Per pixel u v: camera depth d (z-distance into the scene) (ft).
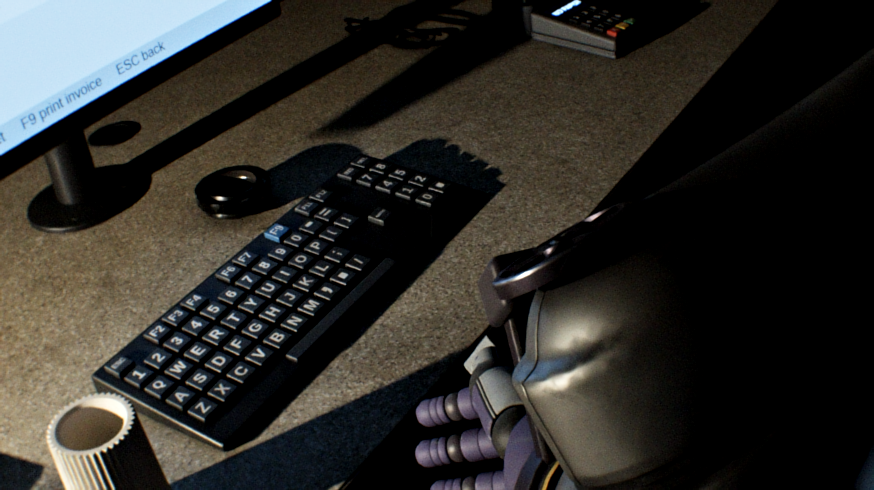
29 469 2.303
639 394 0.792
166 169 3.493
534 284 0.829
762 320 0.808
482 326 2.605
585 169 3.209
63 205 3.281
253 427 2.368
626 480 0.828
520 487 1.144
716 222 0.839
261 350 2.524
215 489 2.209
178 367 2.476
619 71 3.789
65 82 2.828
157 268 2.975
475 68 3.928
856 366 6.742
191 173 3.448
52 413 2.467
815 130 0.916
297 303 2.681
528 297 1.030
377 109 3.710
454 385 2.498
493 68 3.912
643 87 3.659
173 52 3.144
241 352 2.520
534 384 0.839
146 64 3.063
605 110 3.533
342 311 2.642
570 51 3.982
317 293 2.702
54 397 2.519
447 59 4.026
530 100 3.651
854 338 6.983
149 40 3.059
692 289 0.798
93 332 2.739
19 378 2.596
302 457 2.272
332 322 2.608
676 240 0.828
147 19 3.041
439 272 2.821
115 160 3.596
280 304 2.691
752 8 4.213
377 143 3.488
